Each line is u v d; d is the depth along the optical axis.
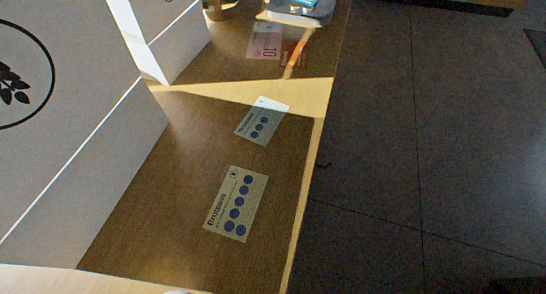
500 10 2.136
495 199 1.208
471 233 1.115
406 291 0.987
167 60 0.371
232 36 0.472
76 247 0.239
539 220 1.148
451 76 1.730
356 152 1.369
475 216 1.160
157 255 0.249
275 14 0.496
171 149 0.323
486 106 1.564
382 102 1.589
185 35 0.393
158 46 0.345
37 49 0.160
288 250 0.251
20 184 0.176
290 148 0.323
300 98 0.376
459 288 0.992
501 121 1.492
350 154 1.362
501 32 2.041
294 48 0.448
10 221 0.177
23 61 0.154
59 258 0.223
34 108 0.169
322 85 0.392
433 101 1.591
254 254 0.249
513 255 1.062
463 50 1.902
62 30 0.172
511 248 1.078
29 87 0.162
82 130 0.217
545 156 1.348
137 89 0.275
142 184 0.294
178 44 0.384
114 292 0.231
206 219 0.269
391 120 1.501
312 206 1.192
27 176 0.179
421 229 1.127
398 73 1.751
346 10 0.526
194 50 0.428
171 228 0.264
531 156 1.348
